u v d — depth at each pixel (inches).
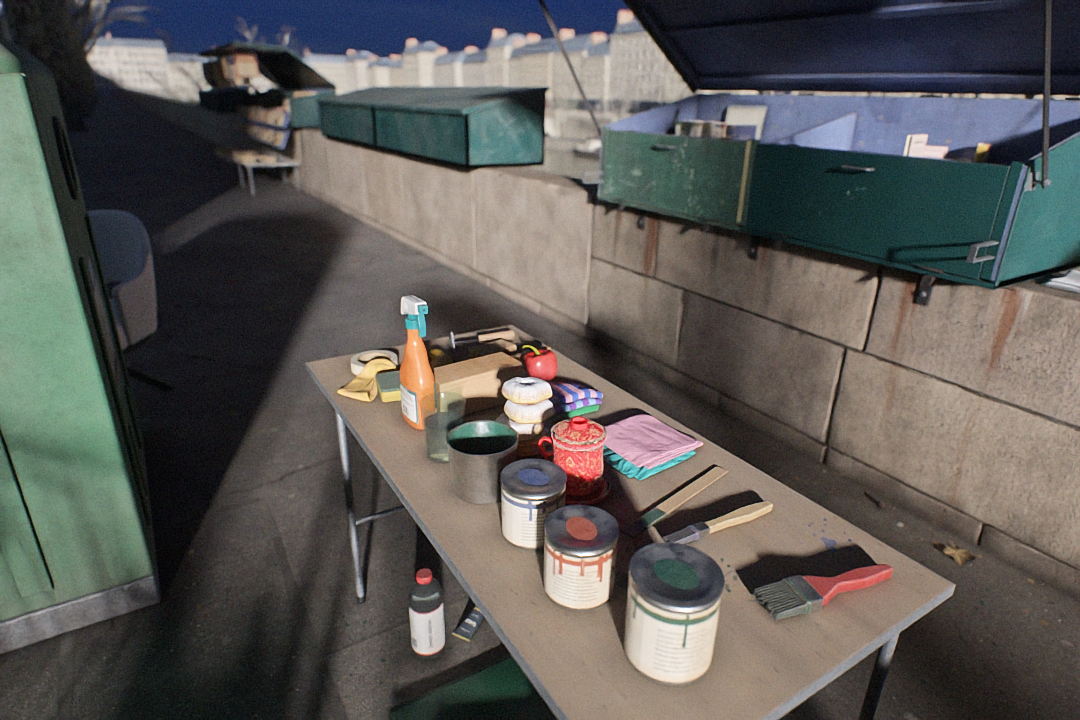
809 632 32.98
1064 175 76.06
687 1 116.89
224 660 66.88
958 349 84.96
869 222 87.43
